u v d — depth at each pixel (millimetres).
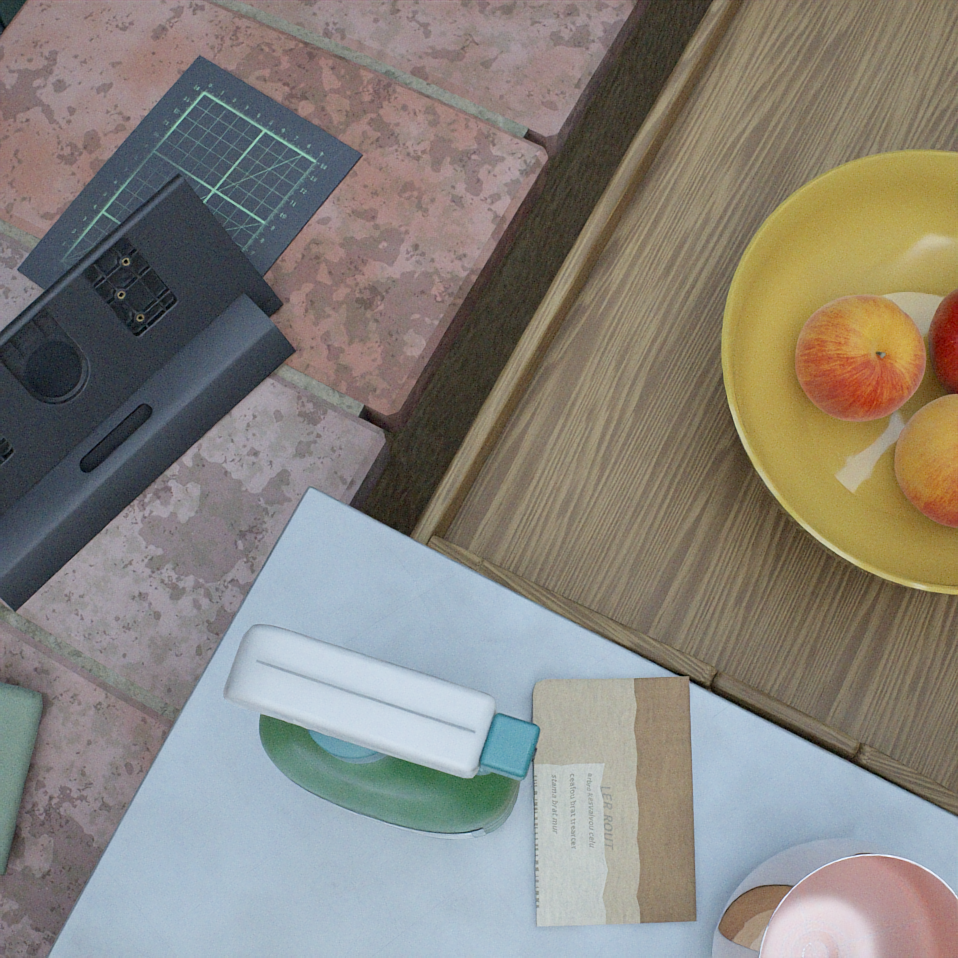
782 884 571
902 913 647
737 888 624
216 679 691
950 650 809
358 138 903
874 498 820
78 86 916
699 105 898
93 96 914
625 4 930
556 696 682
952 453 757
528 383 849
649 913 657
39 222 891
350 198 892
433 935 660
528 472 837
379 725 419
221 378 846
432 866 668
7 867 790
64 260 881
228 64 919
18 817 798
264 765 681
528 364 818
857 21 915
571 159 1079
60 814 798
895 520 813
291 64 918
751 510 831
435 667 693
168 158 898
